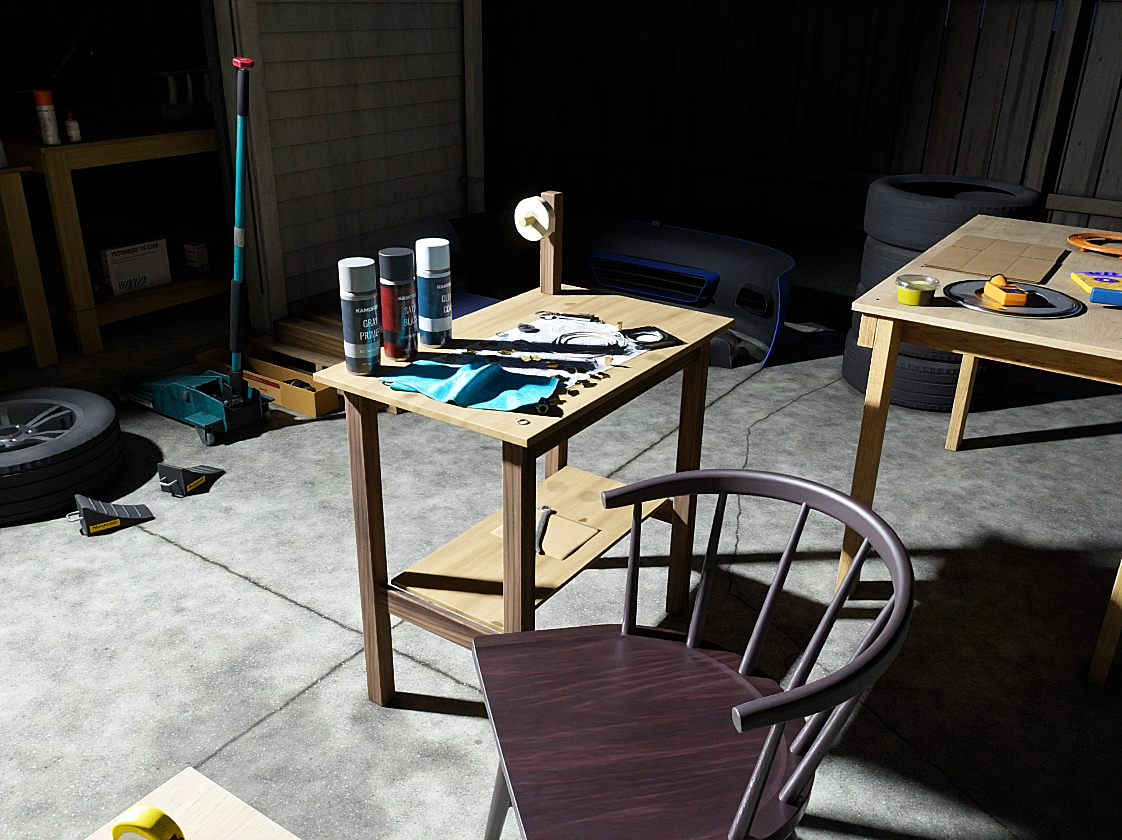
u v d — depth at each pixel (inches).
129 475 123.14
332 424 138.63
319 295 180.94
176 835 30.27
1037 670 90.77
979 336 87.95
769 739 44.80
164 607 97.29
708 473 61.84
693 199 283.00
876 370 90.77
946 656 92.44
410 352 74.91
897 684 88.54
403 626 95.15
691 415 88.55
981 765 79.38
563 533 87.08
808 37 250.03
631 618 63.97
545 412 66.48
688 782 52.73
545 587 79.20
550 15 289.24
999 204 134.44
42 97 146.85
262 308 172.14
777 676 89.26
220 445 131.64
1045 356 85.37
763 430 139.57
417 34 185.06
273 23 157.53
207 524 112.37
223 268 183.94
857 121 249.85
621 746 55.10
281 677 87.80
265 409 138.00
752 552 109.00
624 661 62.00
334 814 73.41
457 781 76.70
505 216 195.78
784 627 96.19
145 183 243.33
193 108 172.20
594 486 95.51
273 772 77.20
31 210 263.28
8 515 110.57
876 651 45.07
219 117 163.25
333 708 84.17
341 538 110.08
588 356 76.75
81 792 74.92
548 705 57.83
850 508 56.00
